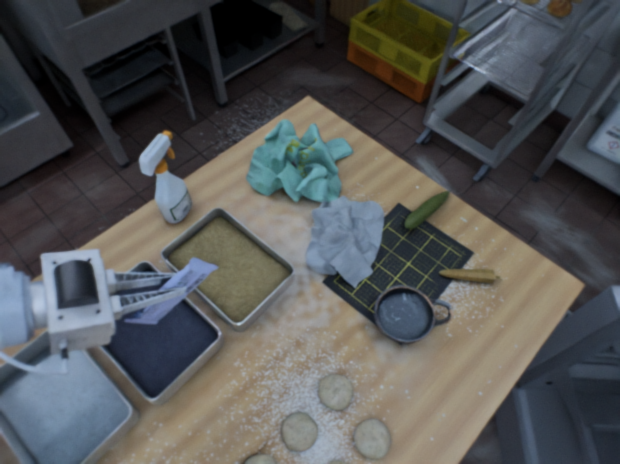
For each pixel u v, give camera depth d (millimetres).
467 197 2232
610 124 1967
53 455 768
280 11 2747
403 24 2787
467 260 1001
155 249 1008
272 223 1052
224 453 782
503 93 2619
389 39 2467
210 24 2134
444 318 882
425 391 845
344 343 894
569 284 975
